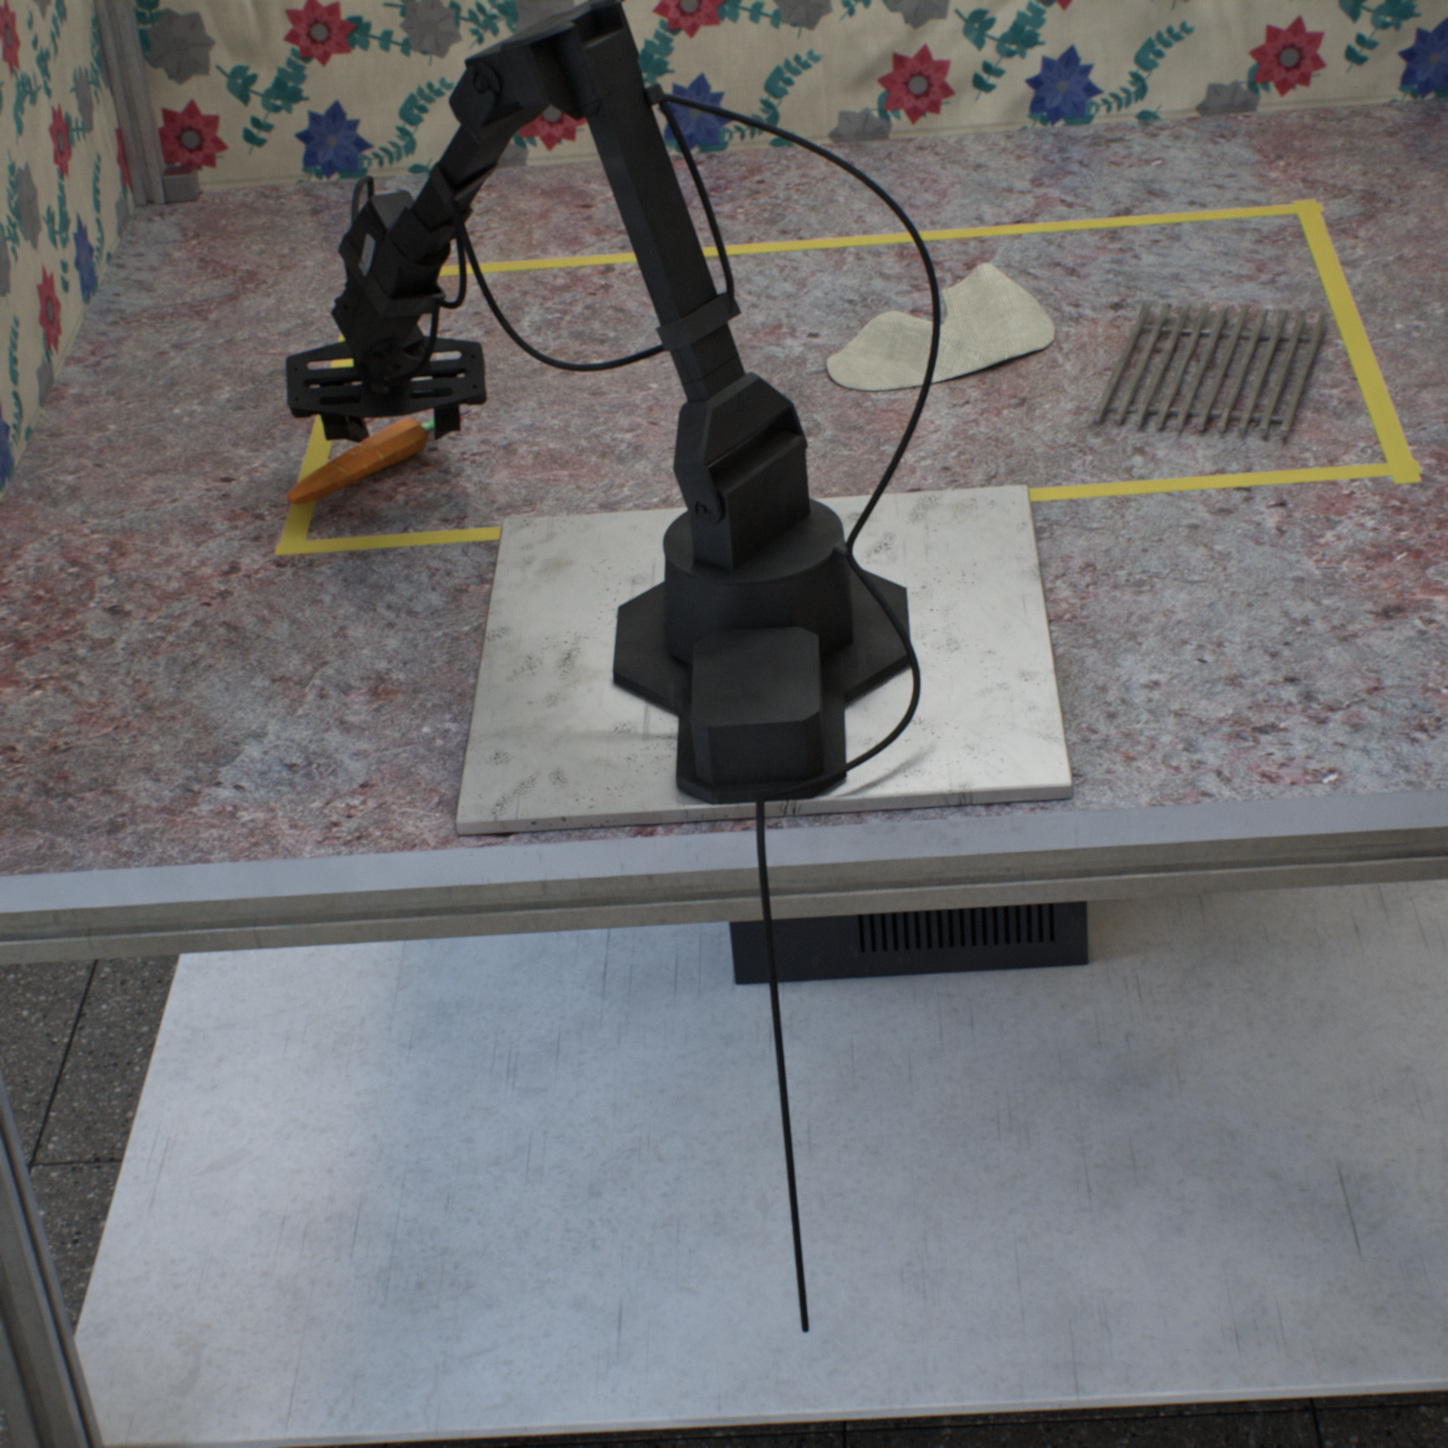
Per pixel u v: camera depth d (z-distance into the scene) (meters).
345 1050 2.641
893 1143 2.475
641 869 1.887
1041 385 2.355
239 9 2.753
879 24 2.752
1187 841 1.870
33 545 2.271
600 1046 2.616
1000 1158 2.449
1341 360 2.348
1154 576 2.092
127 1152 2.548
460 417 2.394
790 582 1.949
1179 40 2.757
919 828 1.867
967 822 1.864
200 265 2.697
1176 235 2.574
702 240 2.650
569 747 1.945
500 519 2.243
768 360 2.434
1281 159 2.695
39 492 2.344
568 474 2.295
